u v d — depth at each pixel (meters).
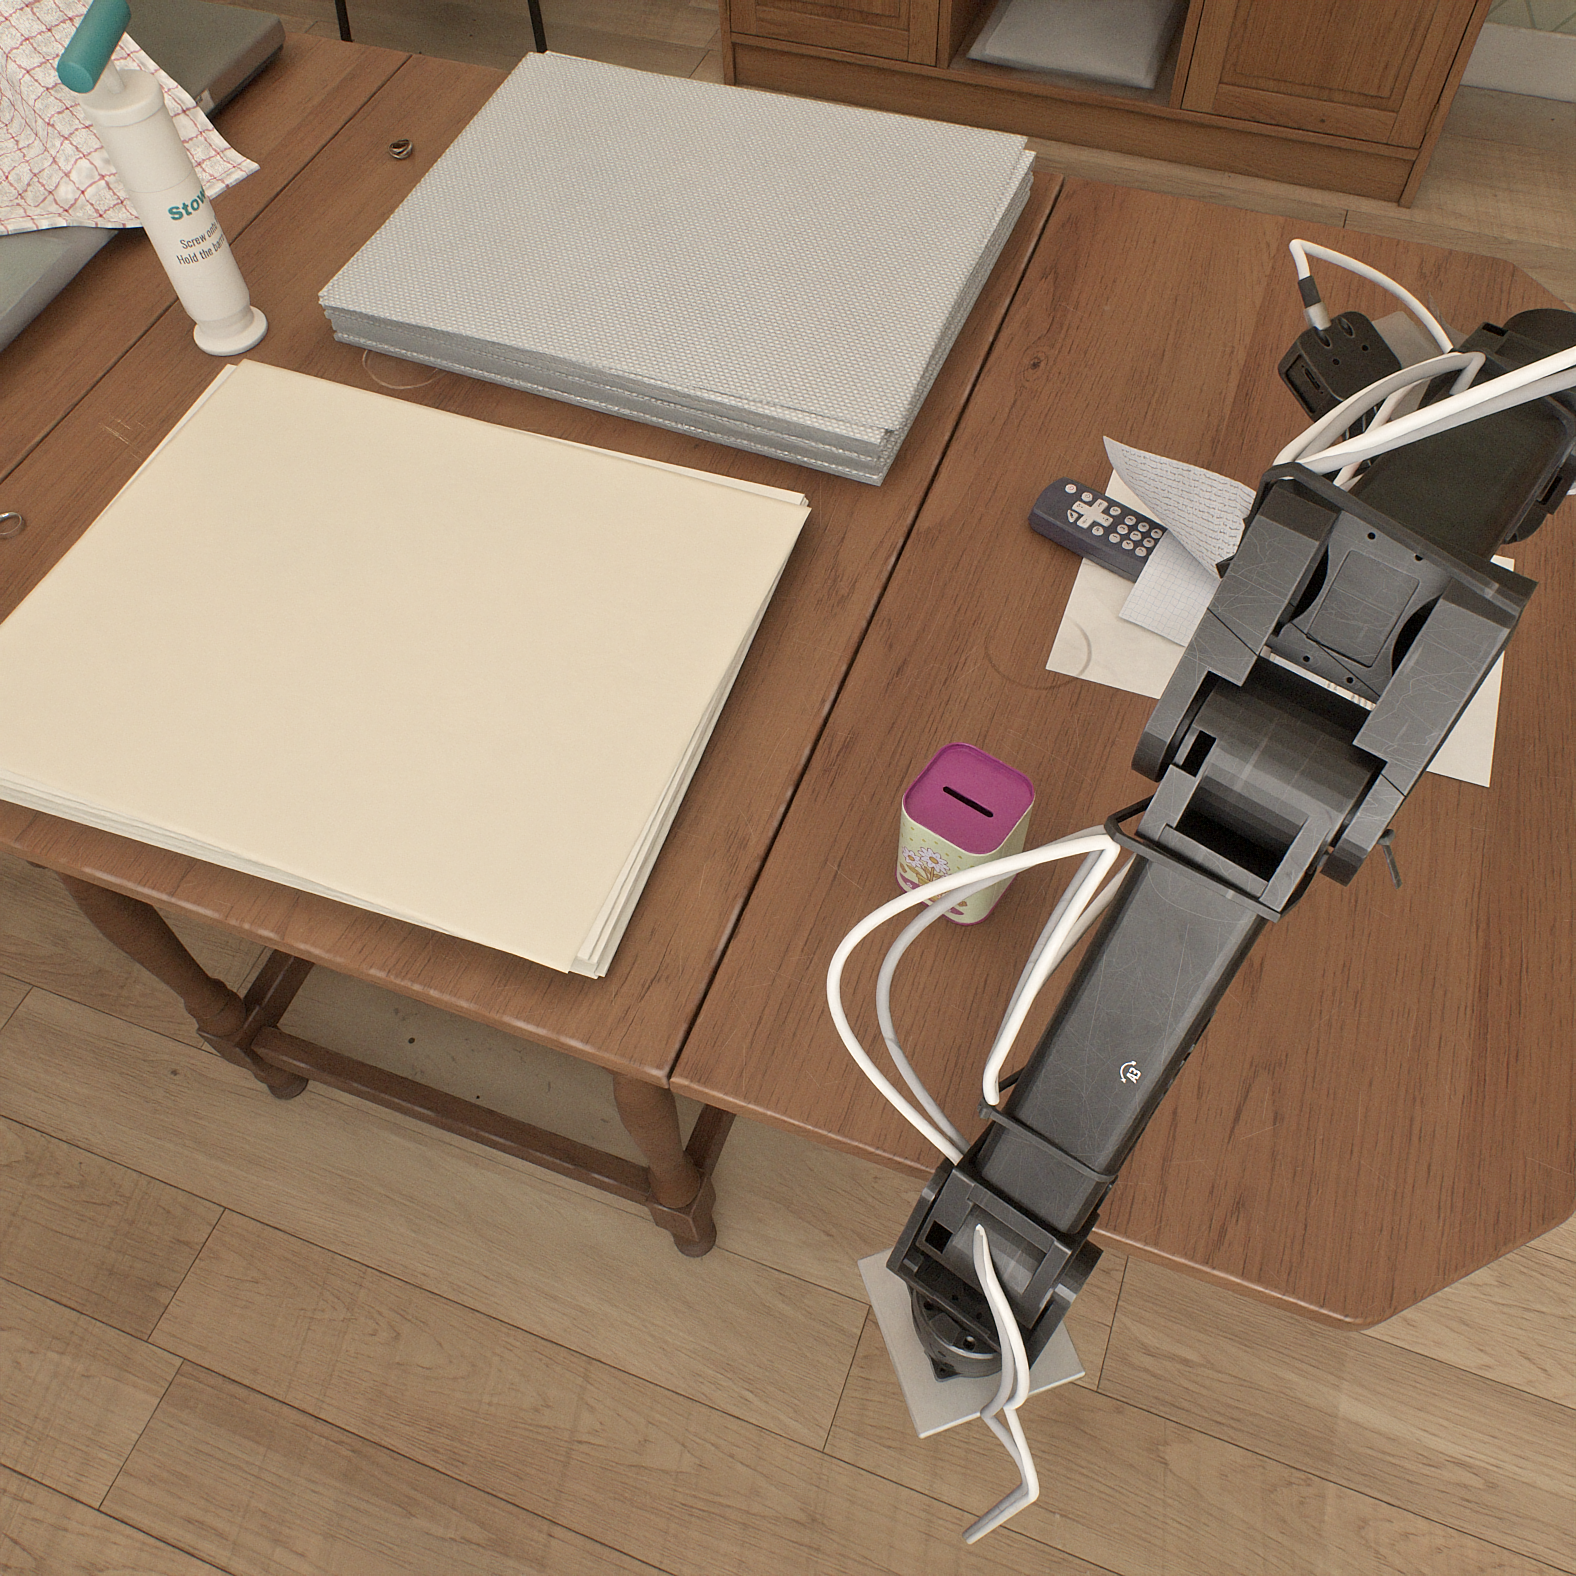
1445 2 2.129
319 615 0.929
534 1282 1.431
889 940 0.811
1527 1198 0.719
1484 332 0.577
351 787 0.849
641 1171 1.328
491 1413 1.362
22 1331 1.418
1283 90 2.331
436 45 2.809
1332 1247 0.707
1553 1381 1.351
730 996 0.794
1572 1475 1.305
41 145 1.220
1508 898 0.817
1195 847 0.467
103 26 0.928
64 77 0.906
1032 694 0.910
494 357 1.077
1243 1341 1.379
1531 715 0.891
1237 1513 1.295
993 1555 1.281
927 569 0.974
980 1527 0.876
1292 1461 1.318
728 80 2.685
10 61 1.205
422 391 1.095
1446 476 0.471
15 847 0.868
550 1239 1.455
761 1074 0.767
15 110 1.240
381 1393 1.375
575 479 0.995
